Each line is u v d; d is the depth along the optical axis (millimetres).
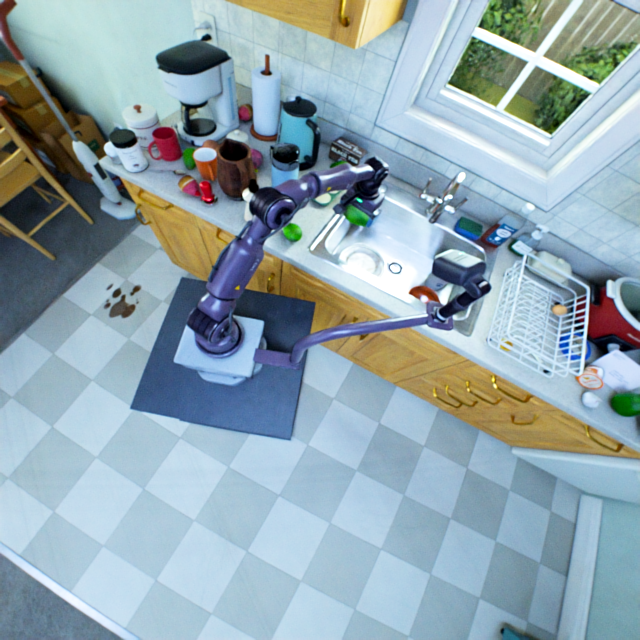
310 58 905
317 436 1540
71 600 1093
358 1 510
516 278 1022
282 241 930
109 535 1215
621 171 749
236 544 1280
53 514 1210
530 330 937
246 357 755
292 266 1022
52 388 1426
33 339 1507
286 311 1012
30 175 1435
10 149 1971
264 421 857
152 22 1038
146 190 1062
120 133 865
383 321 558
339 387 1667
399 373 1414
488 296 967
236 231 928
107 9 1069
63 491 1253
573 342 946
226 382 844
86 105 1712
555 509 1543
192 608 1152
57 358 1489
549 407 963
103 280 1711
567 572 1413
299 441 1517
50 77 1629
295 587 1241
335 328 544
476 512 1484
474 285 453
